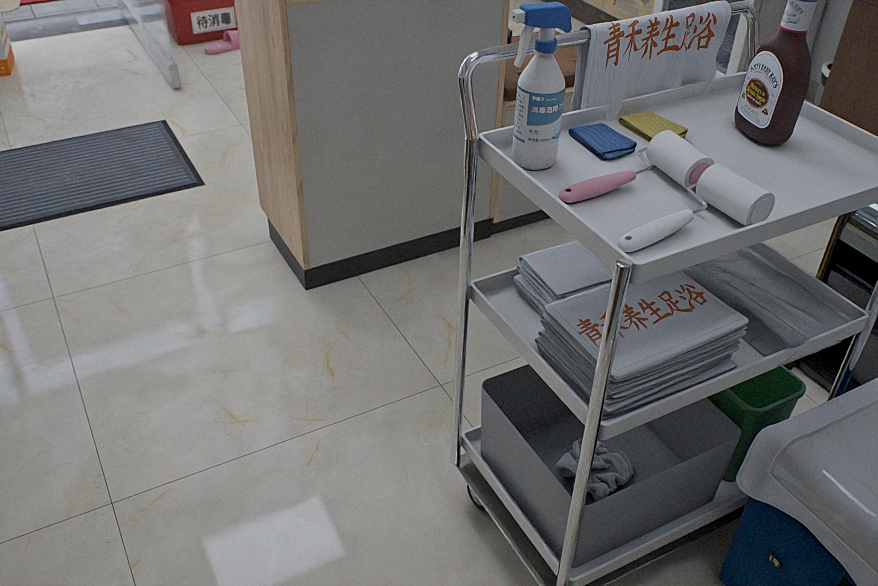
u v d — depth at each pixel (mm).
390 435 1964
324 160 2173
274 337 2232
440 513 1791
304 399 2052
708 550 1730
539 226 2687
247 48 2223
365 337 2240
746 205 1141
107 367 2127
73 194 2771
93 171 2891
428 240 2513
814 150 1360
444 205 2455
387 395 2068
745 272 1585
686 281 1399
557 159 1318
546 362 1374
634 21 1377
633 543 1562
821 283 1512
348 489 1836
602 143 1339
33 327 2245
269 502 1804
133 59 3684
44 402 2026
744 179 1168
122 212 2702
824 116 1408
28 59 3660
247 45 2215
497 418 1588
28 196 2755
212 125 3199
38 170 2890
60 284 2396
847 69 2755
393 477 1865
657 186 1258
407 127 2239
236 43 3784
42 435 1942
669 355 1252
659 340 1279
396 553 1710
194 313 2305
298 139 2100
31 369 2116
